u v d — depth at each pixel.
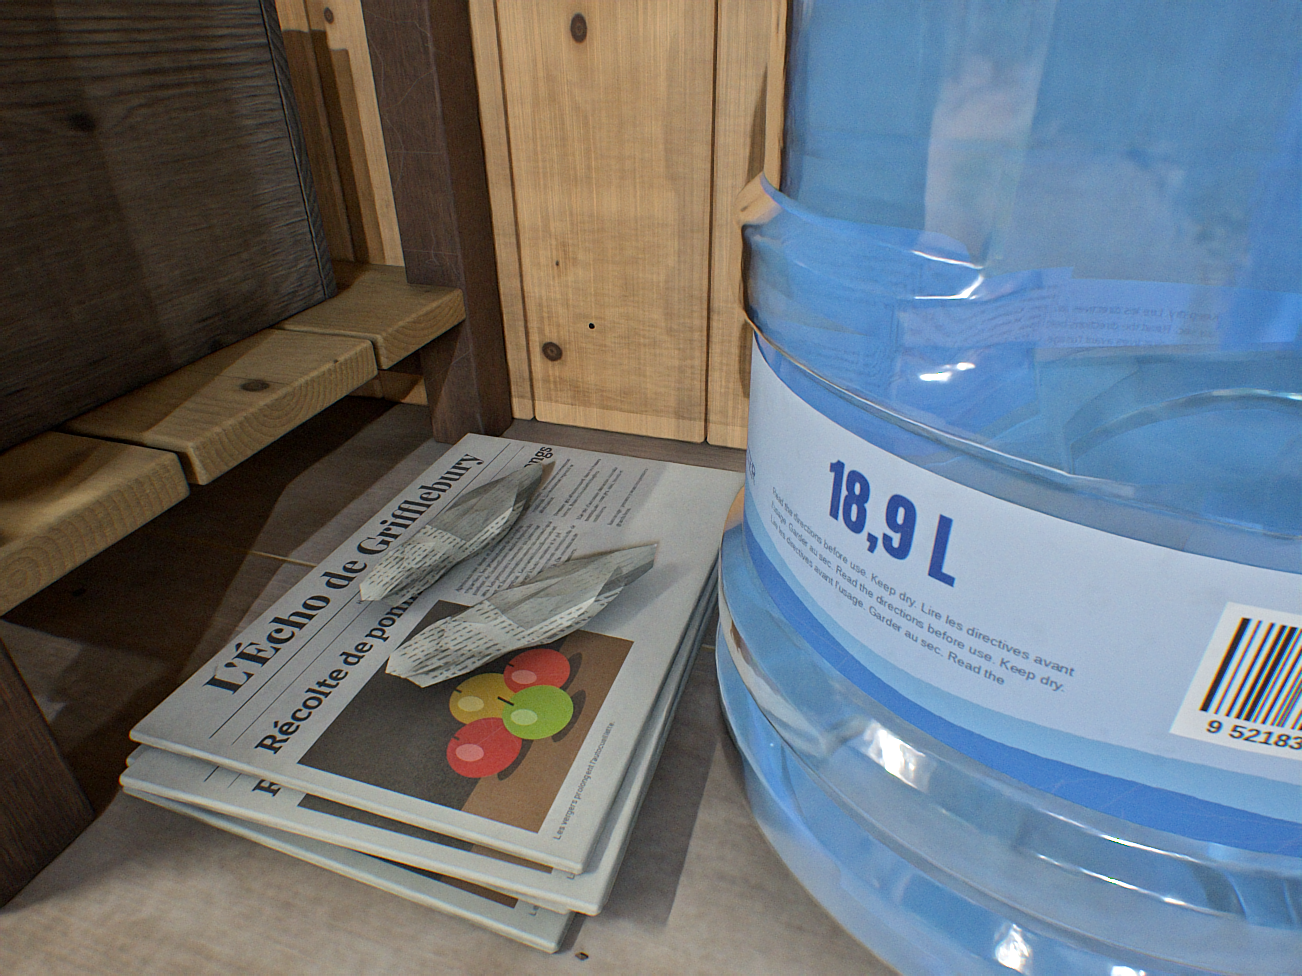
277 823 0.295
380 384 0.667
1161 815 0.178
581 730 0.321
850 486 0.199
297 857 0.305
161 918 0.288
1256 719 0.159
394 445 0.602
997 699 0.186
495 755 0.311
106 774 0.343
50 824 0.303
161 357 0.401
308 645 0.367
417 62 0.465
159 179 0.385
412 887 0.290
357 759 0.310
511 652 0.361
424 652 0.338
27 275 0.334
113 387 0.378
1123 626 0.162
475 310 0.547
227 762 0.311
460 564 0.419
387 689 0.342
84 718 0.370
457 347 0.554
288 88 0.453
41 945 0.280
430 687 0.343
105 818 0.324
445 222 0.510
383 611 0.387
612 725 0.323
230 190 0.426
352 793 0.297
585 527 0.448
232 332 0.441
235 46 0.415
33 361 0.342
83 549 0.302
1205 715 0.163
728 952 0.275
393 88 0.478
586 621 0.369
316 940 0.280
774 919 0.284
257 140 0.438
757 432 0.250
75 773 0.311
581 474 0.499
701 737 0.356
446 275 0.529
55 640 0.417
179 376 0.406
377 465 0.576
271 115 0.444
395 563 0.390
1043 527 0.162
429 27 0.454
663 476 0.496
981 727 0.192
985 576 0.175
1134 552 0.154
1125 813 0.182
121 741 0.358
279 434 0.390
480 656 0.342
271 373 0.407
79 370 0.361
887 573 0.196
